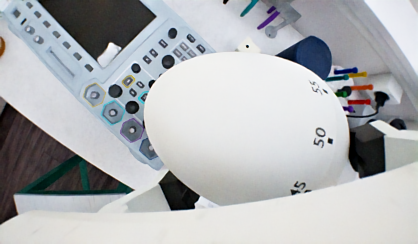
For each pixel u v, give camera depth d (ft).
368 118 1.567
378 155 0.192
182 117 0.186
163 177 0.295
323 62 1.167
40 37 0.857
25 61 1.203
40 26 0.873
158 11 0.981
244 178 0.183
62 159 3.945
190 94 0.187
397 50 0.978
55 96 1.262
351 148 0.247
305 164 0.182
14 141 3.705
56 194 1.805
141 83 0.976
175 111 0.189
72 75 0.946
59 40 0.884
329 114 0.195
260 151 0.176
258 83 0.188
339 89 1.354
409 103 1.330
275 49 1.540
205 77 0.192
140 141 0.992
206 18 1.432
